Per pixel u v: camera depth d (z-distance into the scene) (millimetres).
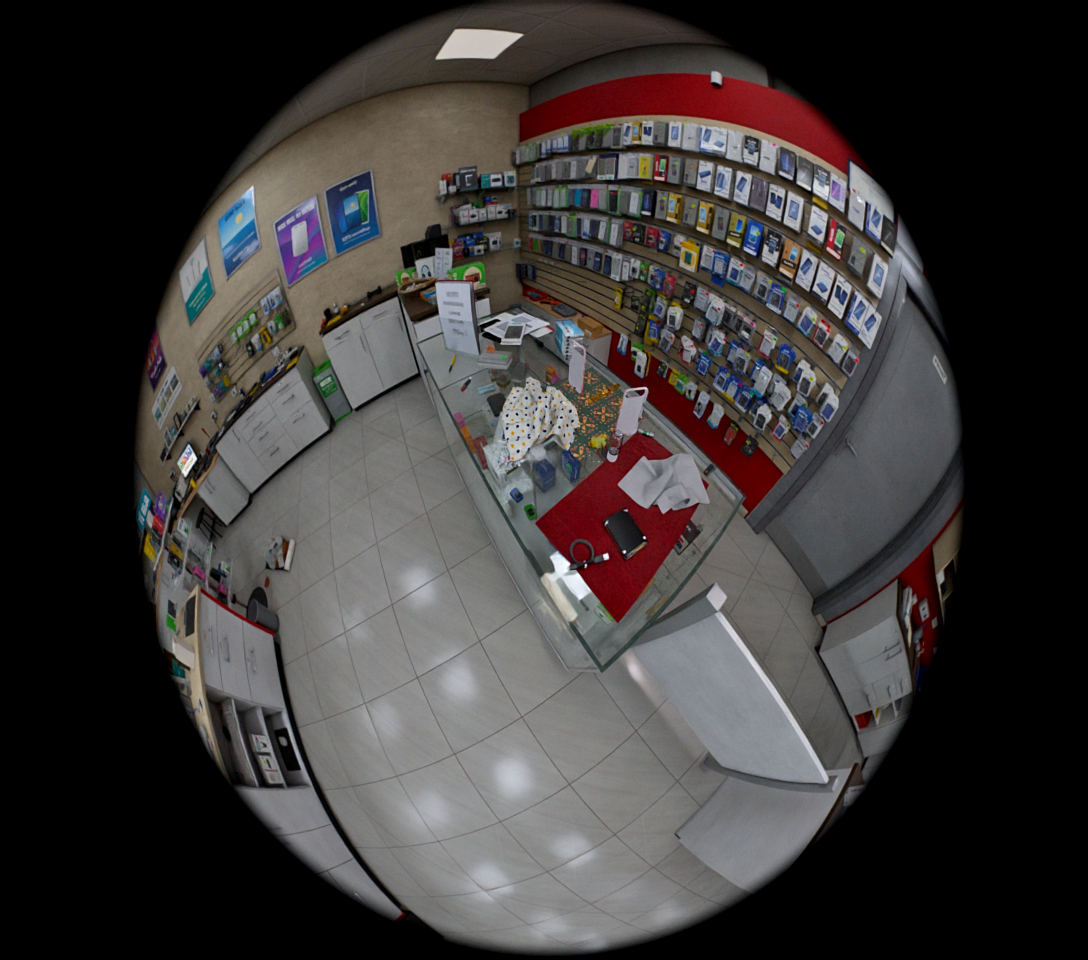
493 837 584
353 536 1577
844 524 904
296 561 1387
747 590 1373
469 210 1849
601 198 1401
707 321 1333
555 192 1696
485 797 749
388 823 484
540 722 1030
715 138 501
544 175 1636
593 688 1135
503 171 1861
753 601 1322
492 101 1086
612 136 952
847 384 659
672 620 655
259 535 1440
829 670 778
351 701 934
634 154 960
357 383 2185
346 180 984
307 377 1779
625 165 1070
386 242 1752
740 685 461
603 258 1767
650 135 770
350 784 575
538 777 844
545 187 1745
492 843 554
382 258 1840
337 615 1232
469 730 979
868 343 411
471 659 1210
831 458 940
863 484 721
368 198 1290
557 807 732
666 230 1243
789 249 607
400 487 1841
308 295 1490
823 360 757
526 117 1324
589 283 2118
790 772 233
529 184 1951
